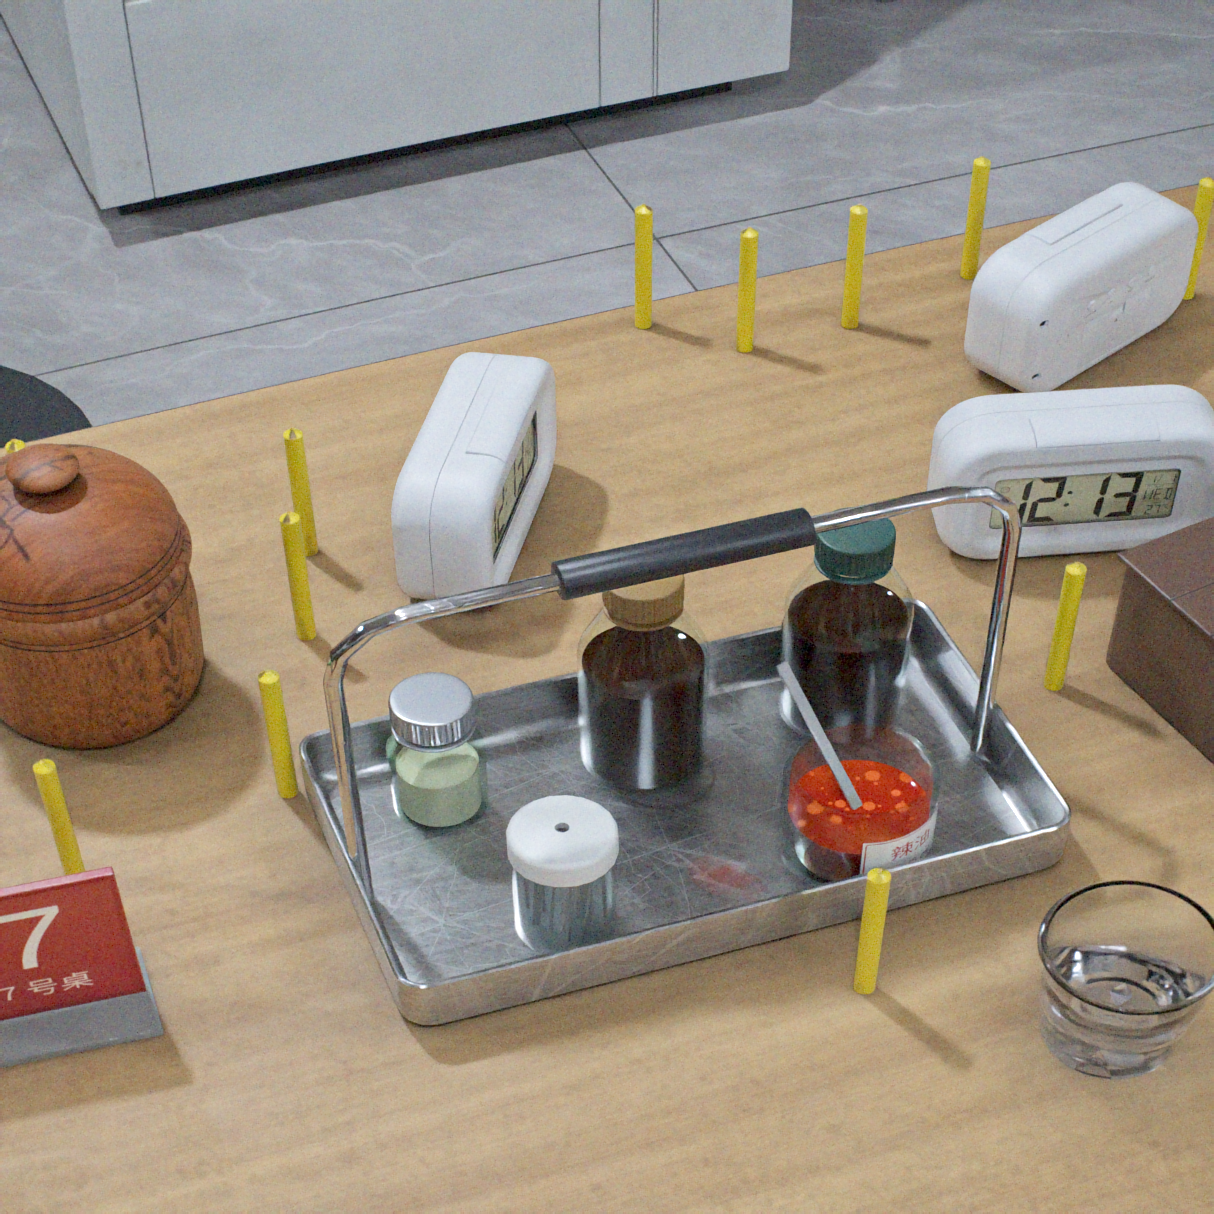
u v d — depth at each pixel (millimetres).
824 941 1122
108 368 2549
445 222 2722
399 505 1215
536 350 1418
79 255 2686
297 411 1381
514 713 1198
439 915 1129
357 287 2641
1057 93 2902
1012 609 1271
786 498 1330
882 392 1391
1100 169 2793
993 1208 1023
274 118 2620
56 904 1033
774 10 2741
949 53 2963
